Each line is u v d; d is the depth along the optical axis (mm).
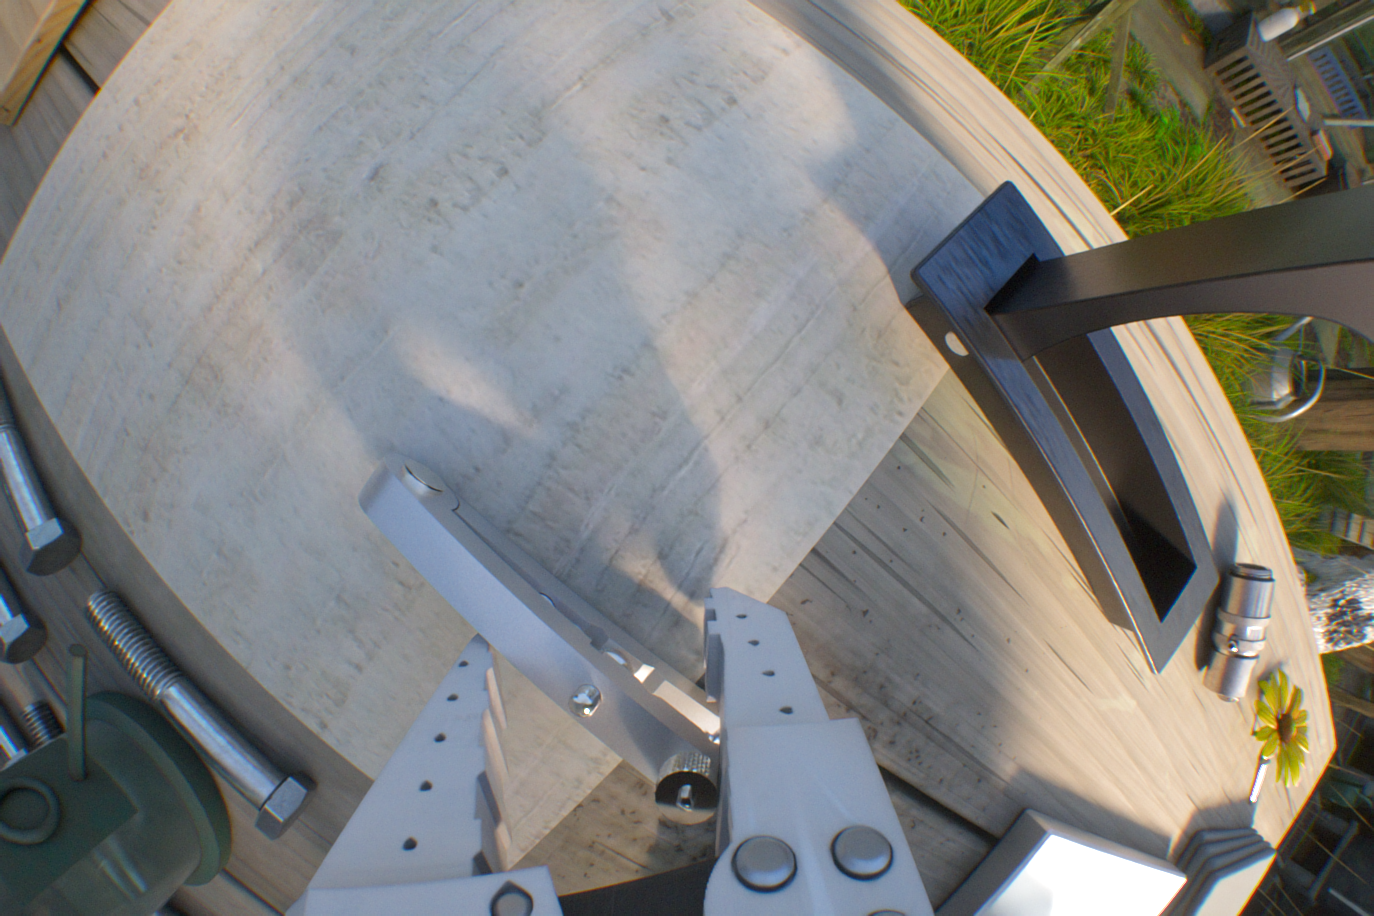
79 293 102
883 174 123
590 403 120
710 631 98
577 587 123
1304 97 843
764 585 127
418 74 110
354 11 106
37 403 103
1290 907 1363
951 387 129
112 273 103
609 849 129
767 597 127
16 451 94
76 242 100
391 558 118
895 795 137
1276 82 831
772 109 120
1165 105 1014
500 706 91
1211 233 55
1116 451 122
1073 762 143
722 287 121
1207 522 143
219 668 116
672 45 116
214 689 116
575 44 114
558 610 108
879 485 129
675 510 124
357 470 116
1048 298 87
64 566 103
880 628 132
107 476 108
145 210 103
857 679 132
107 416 106
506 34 112
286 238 110
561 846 128
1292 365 867
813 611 129
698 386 122
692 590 125
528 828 126
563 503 121
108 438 107
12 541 103
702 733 95
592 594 123
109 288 104
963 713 136
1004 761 140
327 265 112
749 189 120
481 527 111
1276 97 853
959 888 140
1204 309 54
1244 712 156
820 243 123
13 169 92
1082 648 140
